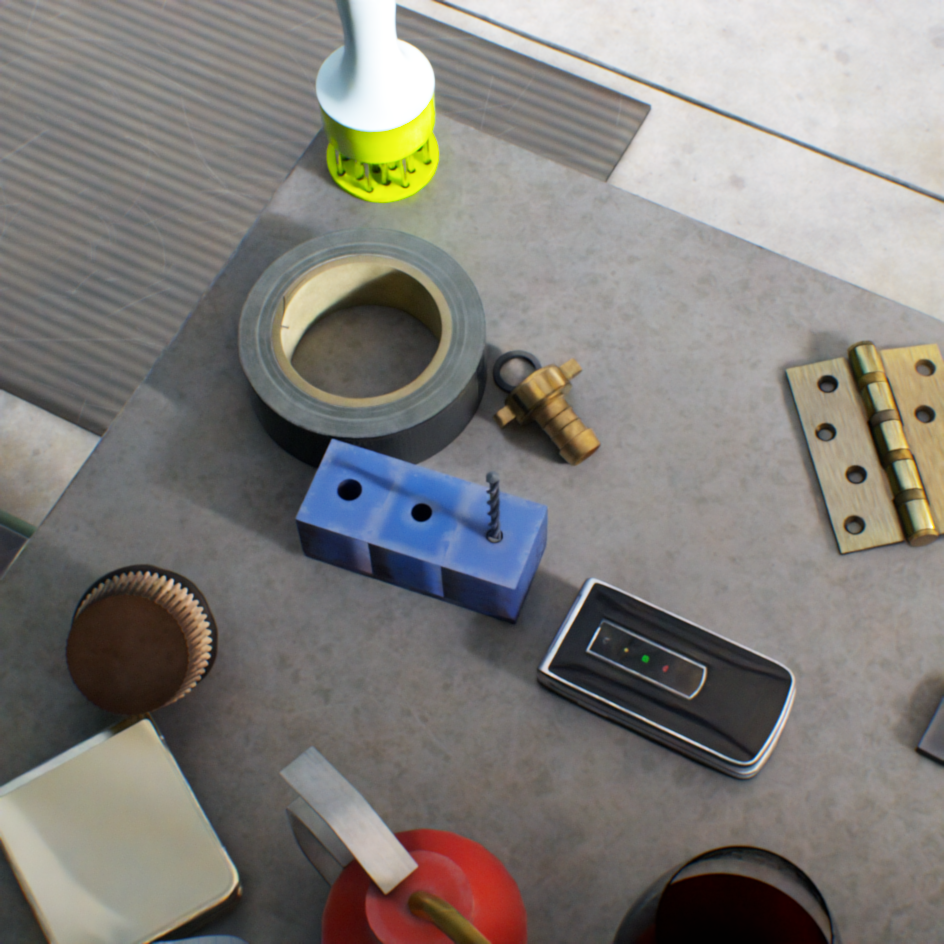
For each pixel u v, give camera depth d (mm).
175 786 876
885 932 856
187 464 974
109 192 2087
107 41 2183
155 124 2128
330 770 759
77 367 1988
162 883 857
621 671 894
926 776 888
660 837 878
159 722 911
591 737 901
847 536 941
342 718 909
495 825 883
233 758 902
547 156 2092
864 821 879
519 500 914
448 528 908
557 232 1031
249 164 2099
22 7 2210
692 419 977
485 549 903
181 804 873
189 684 882
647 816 883
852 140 2100
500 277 1019
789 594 931
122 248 2054
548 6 2198
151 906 852
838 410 972
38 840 866
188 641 867
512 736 903
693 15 2185
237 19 2192
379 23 945
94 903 853
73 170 2102
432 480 920
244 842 883
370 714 910
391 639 927
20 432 1964
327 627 931
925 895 863
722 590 933
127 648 867
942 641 918
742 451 968
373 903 749
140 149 2113
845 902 862
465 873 769
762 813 882
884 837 875
